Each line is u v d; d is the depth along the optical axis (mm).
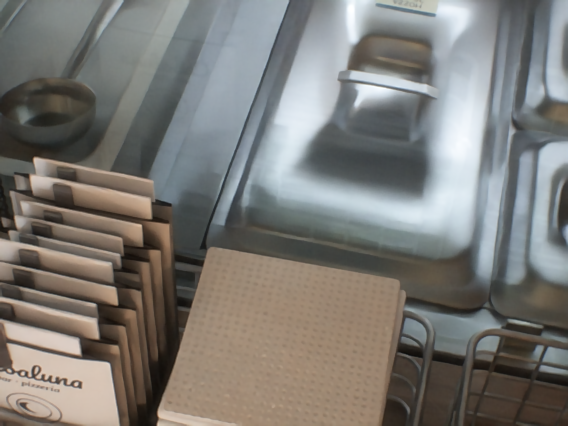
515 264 645
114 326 448
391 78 732
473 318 632
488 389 594
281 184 669
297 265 501
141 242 480
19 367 451
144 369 506
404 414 582
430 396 590
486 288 640
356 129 735
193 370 461
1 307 435
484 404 588
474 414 578
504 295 637
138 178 481
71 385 452
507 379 599
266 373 461
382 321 482
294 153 687
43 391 459
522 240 652
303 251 646
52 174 492
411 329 625
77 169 485
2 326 432
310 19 776
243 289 490
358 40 765
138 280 470
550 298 628
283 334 475
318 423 446
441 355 618
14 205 500
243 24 799
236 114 736
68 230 470
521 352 617
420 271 637
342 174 677
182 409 448
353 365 466
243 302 485
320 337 475
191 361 464
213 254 503
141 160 650
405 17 782
